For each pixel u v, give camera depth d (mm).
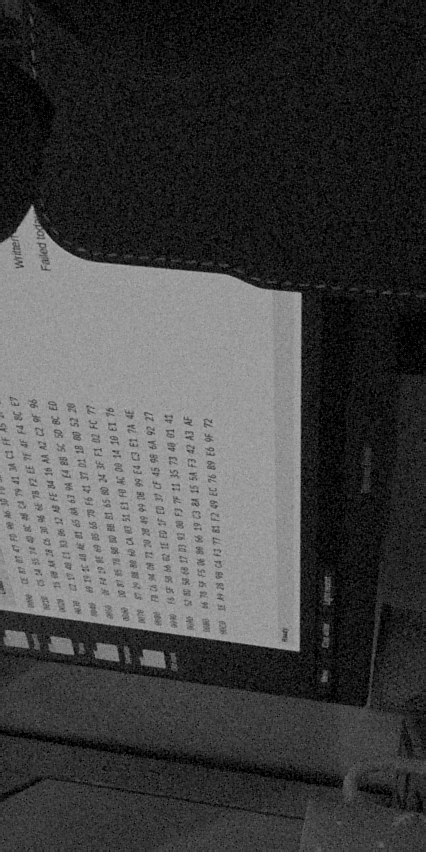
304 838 696
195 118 209
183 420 757
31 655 990
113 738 1413
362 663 910
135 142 213
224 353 710
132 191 217
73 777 1383
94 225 221
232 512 812
